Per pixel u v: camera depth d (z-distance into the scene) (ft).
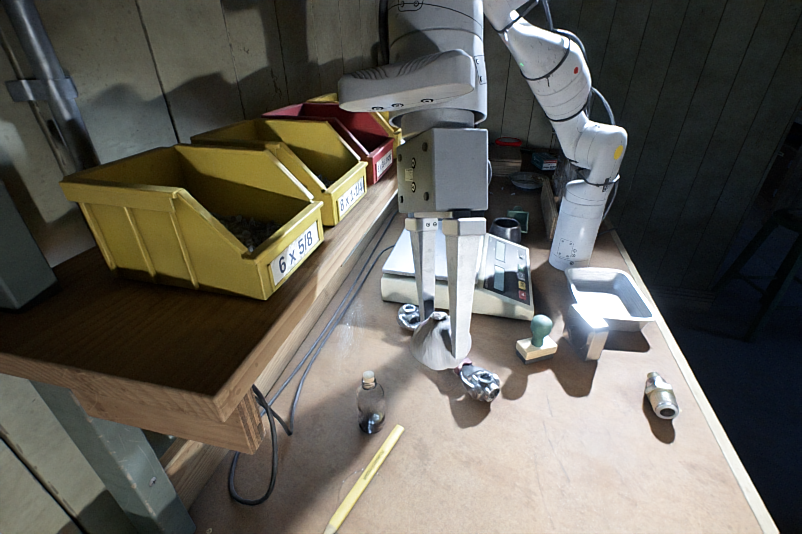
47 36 0.955
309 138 1.359
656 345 2.317
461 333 0.938
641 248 7.102
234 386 0.668
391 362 2.198
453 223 0.857
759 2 5.094
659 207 6.670
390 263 2.608
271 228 1.050
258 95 1.907
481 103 0.898
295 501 1.541
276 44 2.005
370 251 3.335
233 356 0.703
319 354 2.254
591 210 2.763
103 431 1.028
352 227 1.178
